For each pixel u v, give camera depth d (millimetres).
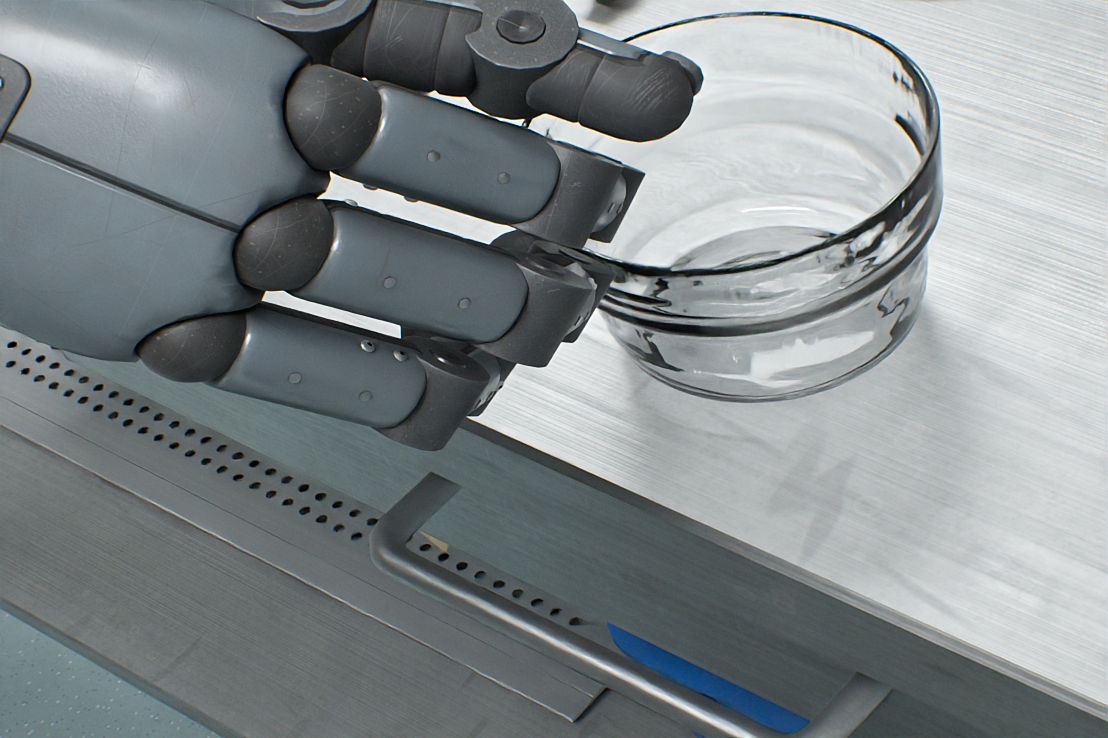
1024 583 515
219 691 1314
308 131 380
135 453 1438
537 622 641
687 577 568
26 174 380
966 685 520
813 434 554
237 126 377
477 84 404
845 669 626
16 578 1399
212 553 1383
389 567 665
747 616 565
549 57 396
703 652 680
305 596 1348
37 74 378
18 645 1717
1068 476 532
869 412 556
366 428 621
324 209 389
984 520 528
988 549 523
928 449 545
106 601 1374
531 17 399
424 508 678
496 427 575
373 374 408
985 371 557
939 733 622
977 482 536
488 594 651
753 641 650
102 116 377
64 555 1404
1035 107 614
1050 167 598
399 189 395
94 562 1396
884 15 649
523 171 400
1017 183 597
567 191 406
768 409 562
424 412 417
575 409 574
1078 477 531
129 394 1473
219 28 382
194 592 1366
